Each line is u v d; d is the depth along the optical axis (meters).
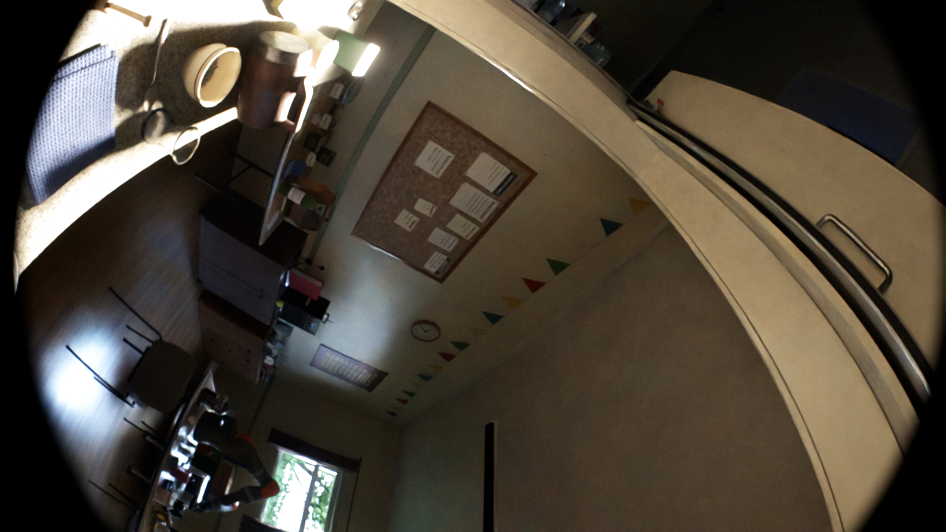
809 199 0.349
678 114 0.742
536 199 2.319
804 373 0.342
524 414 2.732
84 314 0.836
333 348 3.524
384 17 1.551
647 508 1.356
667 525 1.193
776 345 0.412
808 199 0.351
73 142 0.152
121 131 0.235
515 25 0.748
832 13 1.051
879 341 0.205
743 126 0.526
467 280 2.808
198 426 1.494
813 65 1.256
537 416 2.582
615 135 0.936
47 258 0.514
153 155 0.332
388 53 1.696
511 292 2.886
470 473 2.858
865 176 0.256
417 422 4.500
